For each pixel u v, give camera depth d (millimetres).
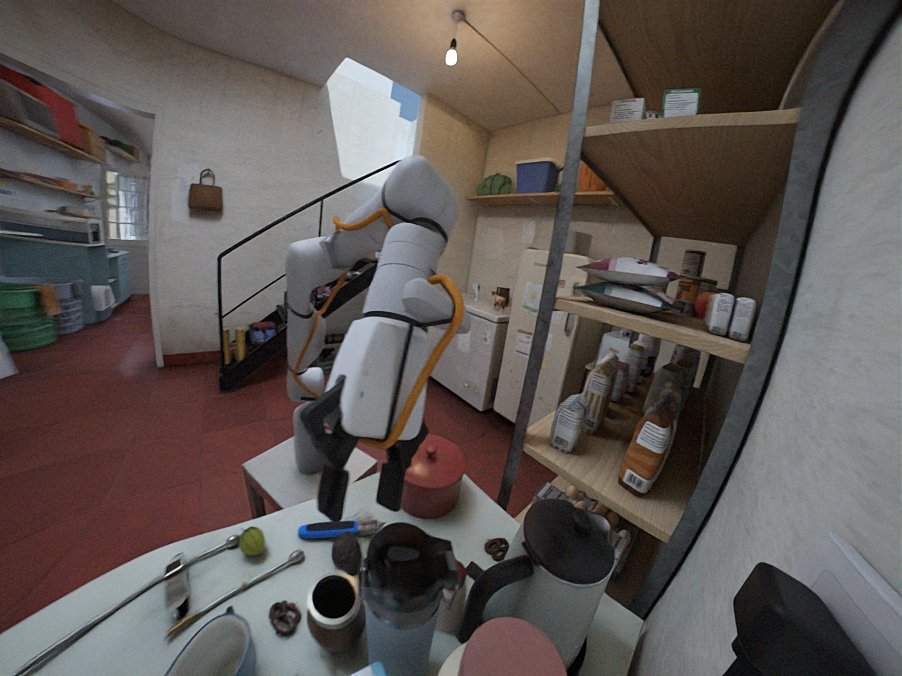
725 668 150
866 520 104
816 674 86
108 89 1348
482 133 2988
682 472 544
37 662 225
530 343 2038
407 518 521
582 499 856
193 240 2011
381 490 263
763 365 302
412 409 249
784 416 219
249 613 282
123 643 234
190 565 307
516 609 280
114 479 946
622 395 912
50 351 1685
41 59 1217
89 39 1280
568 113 2346
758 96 537
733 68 488
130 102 1421
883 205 152
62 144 2062
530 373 586
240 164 2134
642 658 298
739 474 293
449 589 324
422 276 285
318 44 1759
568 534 297
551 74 1870
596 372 650
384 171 3133
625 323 446
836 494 121
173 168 1754
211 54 1684
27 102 1863
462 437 2035
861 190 177
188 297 2072
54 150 2162
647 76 621
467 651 131
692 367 836
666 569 378
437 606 218
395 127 3079
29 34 1197
